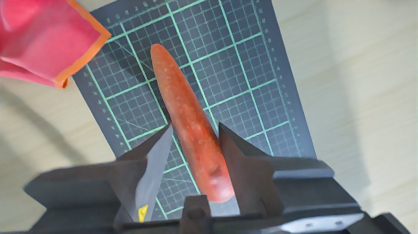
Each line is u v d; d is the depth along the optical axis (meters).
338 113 0.150
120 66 0.131
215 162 0.108
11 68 0.123
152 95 0.136
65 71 0.121
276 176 0.052
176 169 0.149
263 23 0.131
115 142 0.142
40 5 0.119
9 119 0.137
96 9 0.123
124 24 0.126
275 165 0.052
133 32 0.127
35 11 0.119
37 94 0.135
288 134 0.148
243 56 0.134
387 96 0.149
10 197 0.149
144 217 0.076
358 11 0.135
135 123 0.140
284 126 0.147
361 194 0.166
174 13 0.126
